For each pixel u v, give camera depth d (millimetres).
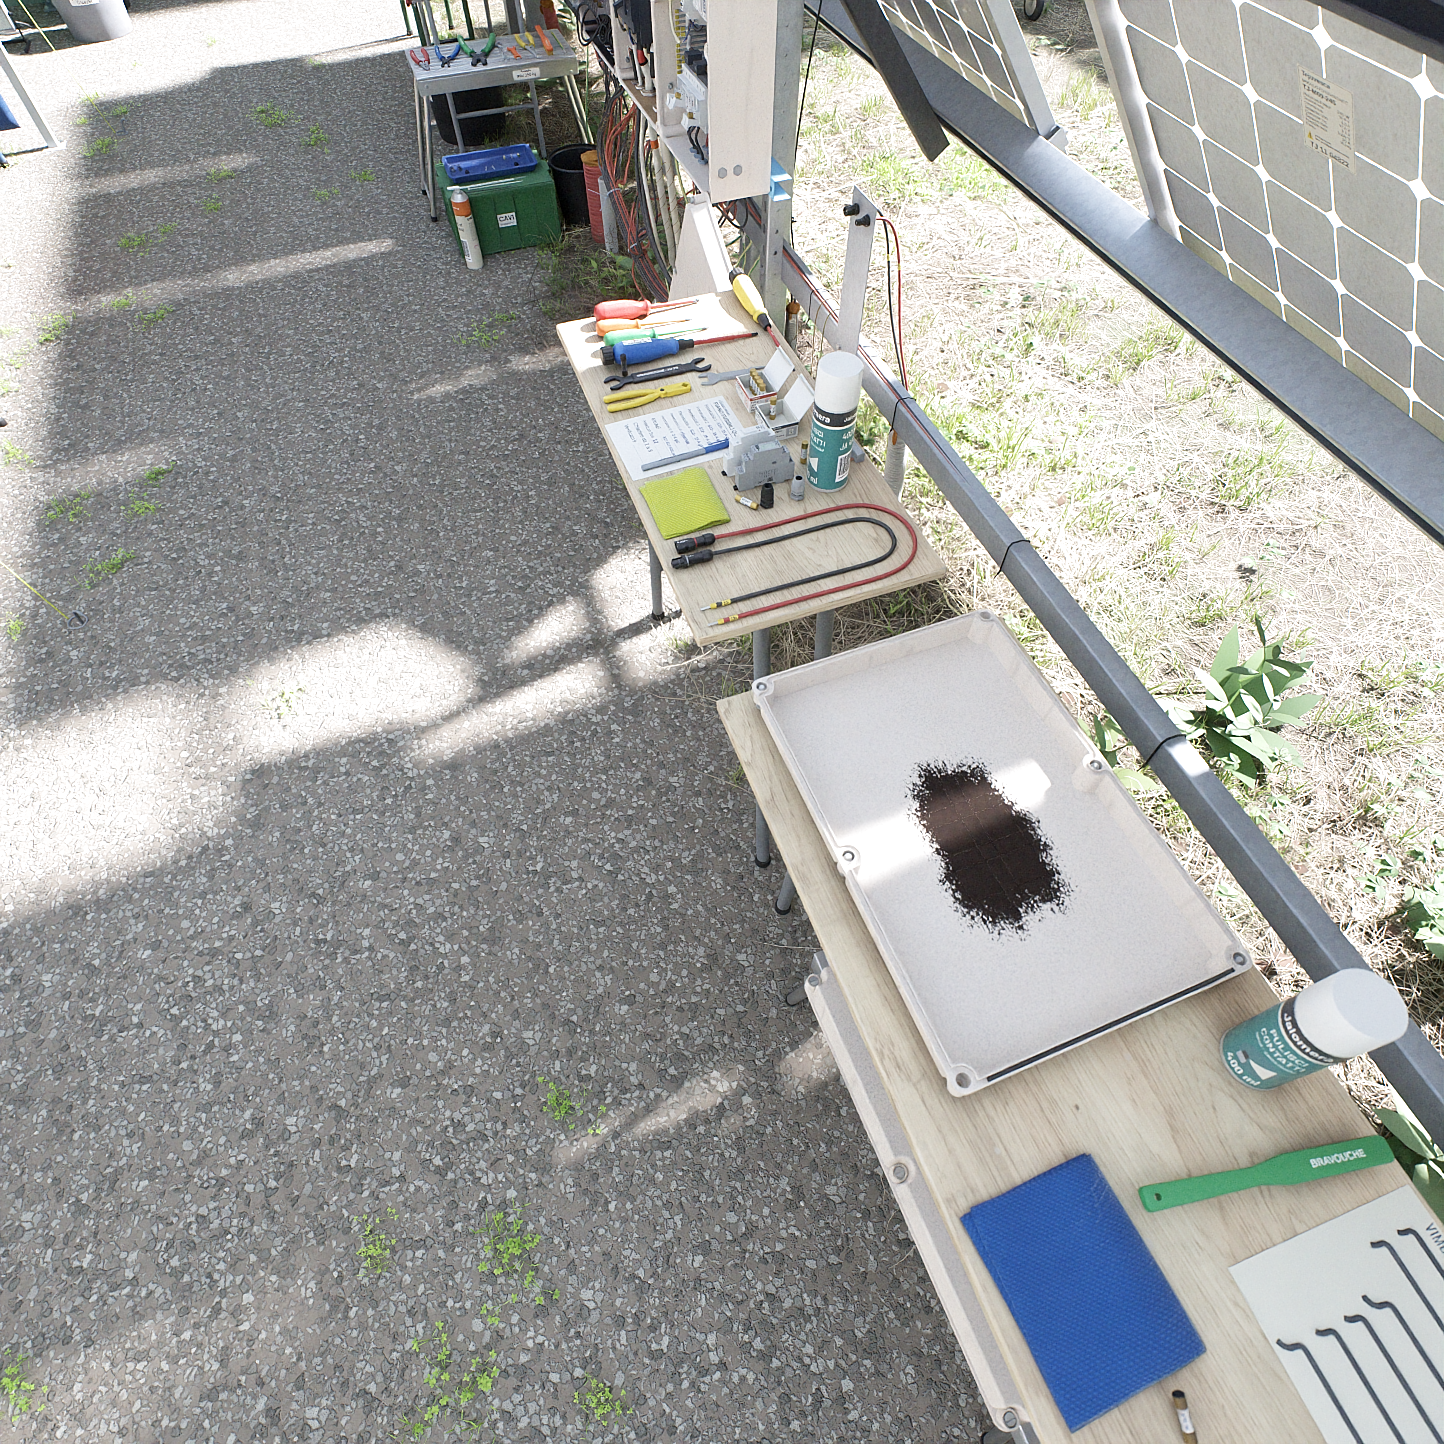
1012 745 1106
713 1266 1460
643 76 2208
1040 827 1039
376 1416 1350
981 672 1174
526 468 2634
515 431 2735
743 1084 1625
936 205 3508
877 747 1106
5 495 2574
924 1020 875
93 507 2542
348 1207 1512
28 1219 1504
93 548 2445
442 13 4861
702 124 1797
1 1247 1480
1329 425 1473
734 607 1182
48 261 3340
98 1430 1341
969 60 2210
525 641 2244
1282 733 2072
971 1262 791
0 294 3207
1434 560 2397
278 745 2063
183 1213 1508
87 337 3044
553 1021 1693
